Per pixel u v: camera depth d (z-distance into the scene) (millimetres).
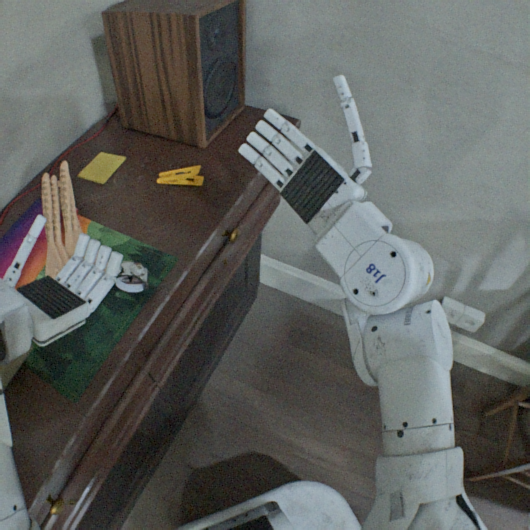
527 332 1179
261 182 942
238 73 872
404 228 1132
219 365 1460
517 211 888
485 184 887
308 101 959
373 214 417
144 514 1116
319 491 868
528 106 678
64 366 548
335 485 1201
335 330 1559
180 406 1200
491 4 564
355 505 1155
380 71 806
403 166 976
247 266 1324
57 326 407
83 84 848
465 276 1149
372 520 326
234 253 956
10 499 250
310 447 1283
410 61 752
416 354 369
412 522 295
